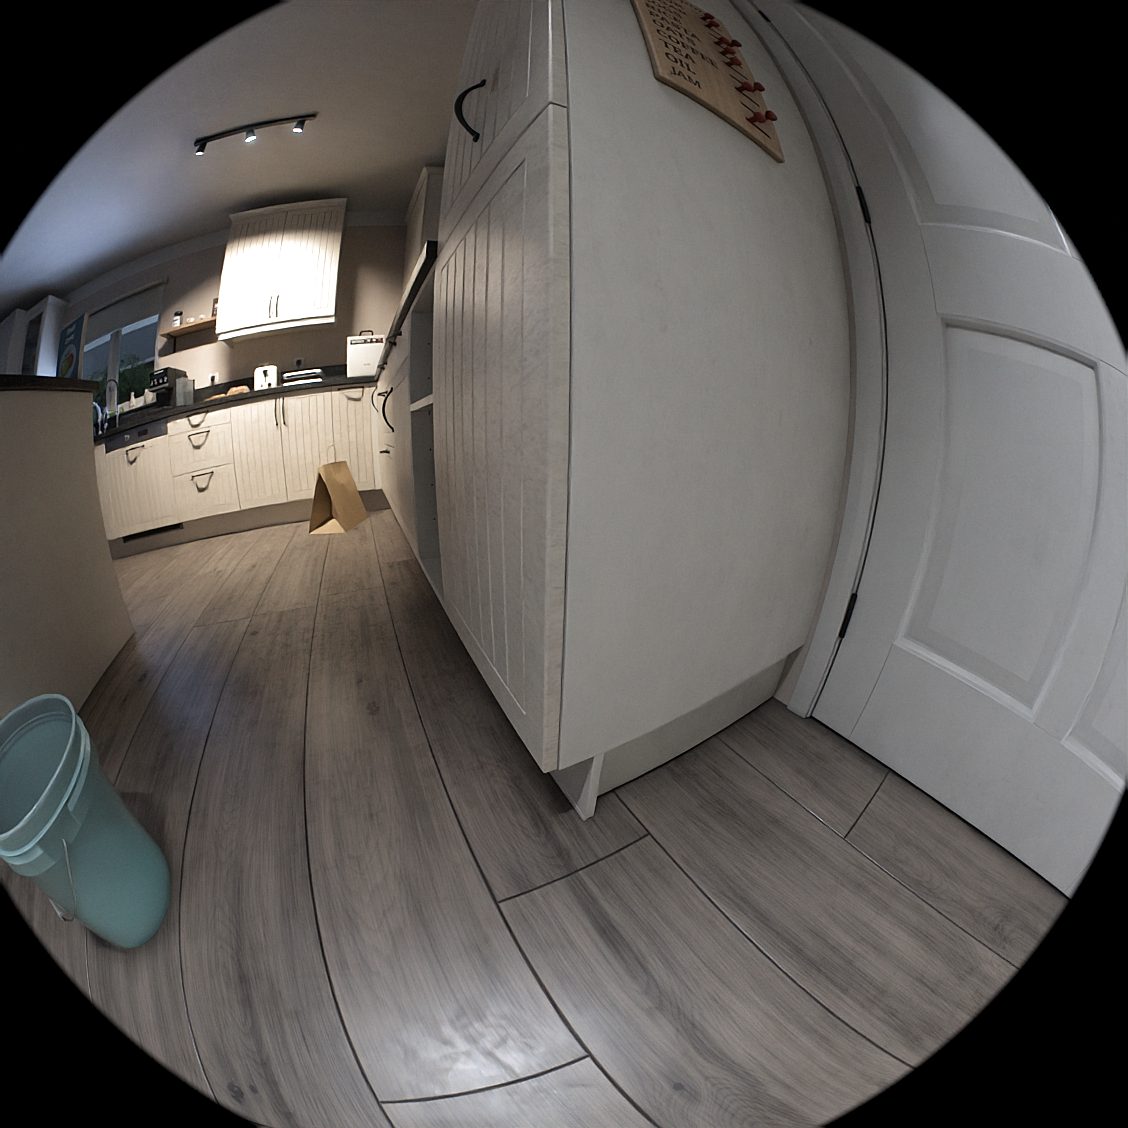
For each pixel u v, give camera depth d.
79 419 0.504
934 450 0.374
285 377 2.018
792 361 0.391
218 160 0.701
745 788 0.529
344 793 0.518
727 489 0.398
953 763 0.342
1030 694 0.217
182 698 0.641
